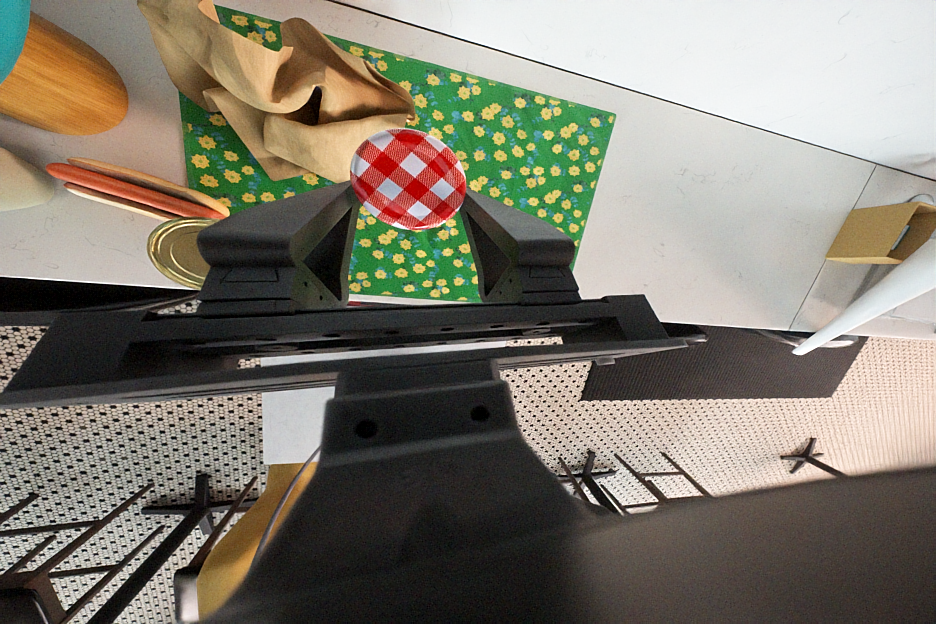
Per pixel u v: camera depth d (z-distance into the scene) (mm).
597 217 347
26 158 229
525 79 284
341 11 240
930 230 393
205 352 75
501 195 314
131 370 53
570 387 1589
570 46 259
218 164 255
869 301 421
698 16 218
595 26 236
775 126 346
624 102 311
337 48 198
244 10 228
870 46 228
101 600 1404
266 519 837
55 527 1048
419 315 67
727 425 1995
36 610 877
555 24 238
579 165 321
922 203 370
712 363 1755
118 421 1154
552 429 1662
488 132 292
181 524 1210
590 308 78
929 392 2430
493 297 105
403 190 101
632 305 81
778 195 391
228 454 1297
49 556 1276
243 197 267
